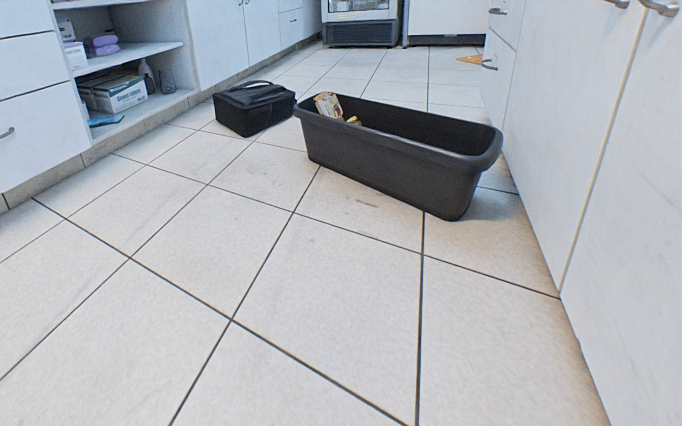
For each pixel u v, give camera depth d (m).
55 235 0.785
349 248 0.648
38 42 0.852
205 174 0.982
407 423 0.385
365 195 0.803
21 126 0.831
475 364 0.435
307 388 0.429
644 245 0.269
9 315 0.585
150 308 0.568
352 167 0.852
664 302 0.243
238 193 0.870
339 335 0.490
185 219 0.790
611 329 0.302
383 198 0.785
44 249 0.742
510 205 0.715
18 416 0.435
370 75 1.814
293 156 1.030
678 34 0.252
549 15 0.522
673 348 0.232
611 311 0.304
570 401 0.388
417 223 0.694
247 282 0.598
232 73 1.731
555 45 0.488
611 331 0.302
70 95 0.941
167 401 0.433
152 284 0.616
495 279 0.550
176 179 0.973
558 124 0.454
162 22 1.457
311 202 0.800
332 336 0.490
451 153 0.616
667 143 0.253
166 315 0.552
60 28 1.171
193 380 0.453
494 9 0.893
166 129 1.368
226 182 0.928
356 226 0.705
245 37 1.826
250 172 0.965
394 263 0.603
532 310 0.494
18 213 0.891
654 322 0.251
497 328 0.475
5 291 0.638
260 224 0.744
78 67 1.032
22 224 0.841
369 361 0.452
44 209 0.896
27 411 0.439
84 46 1.216
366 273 0.589
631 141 0.296
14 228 0.829
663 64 0.265
